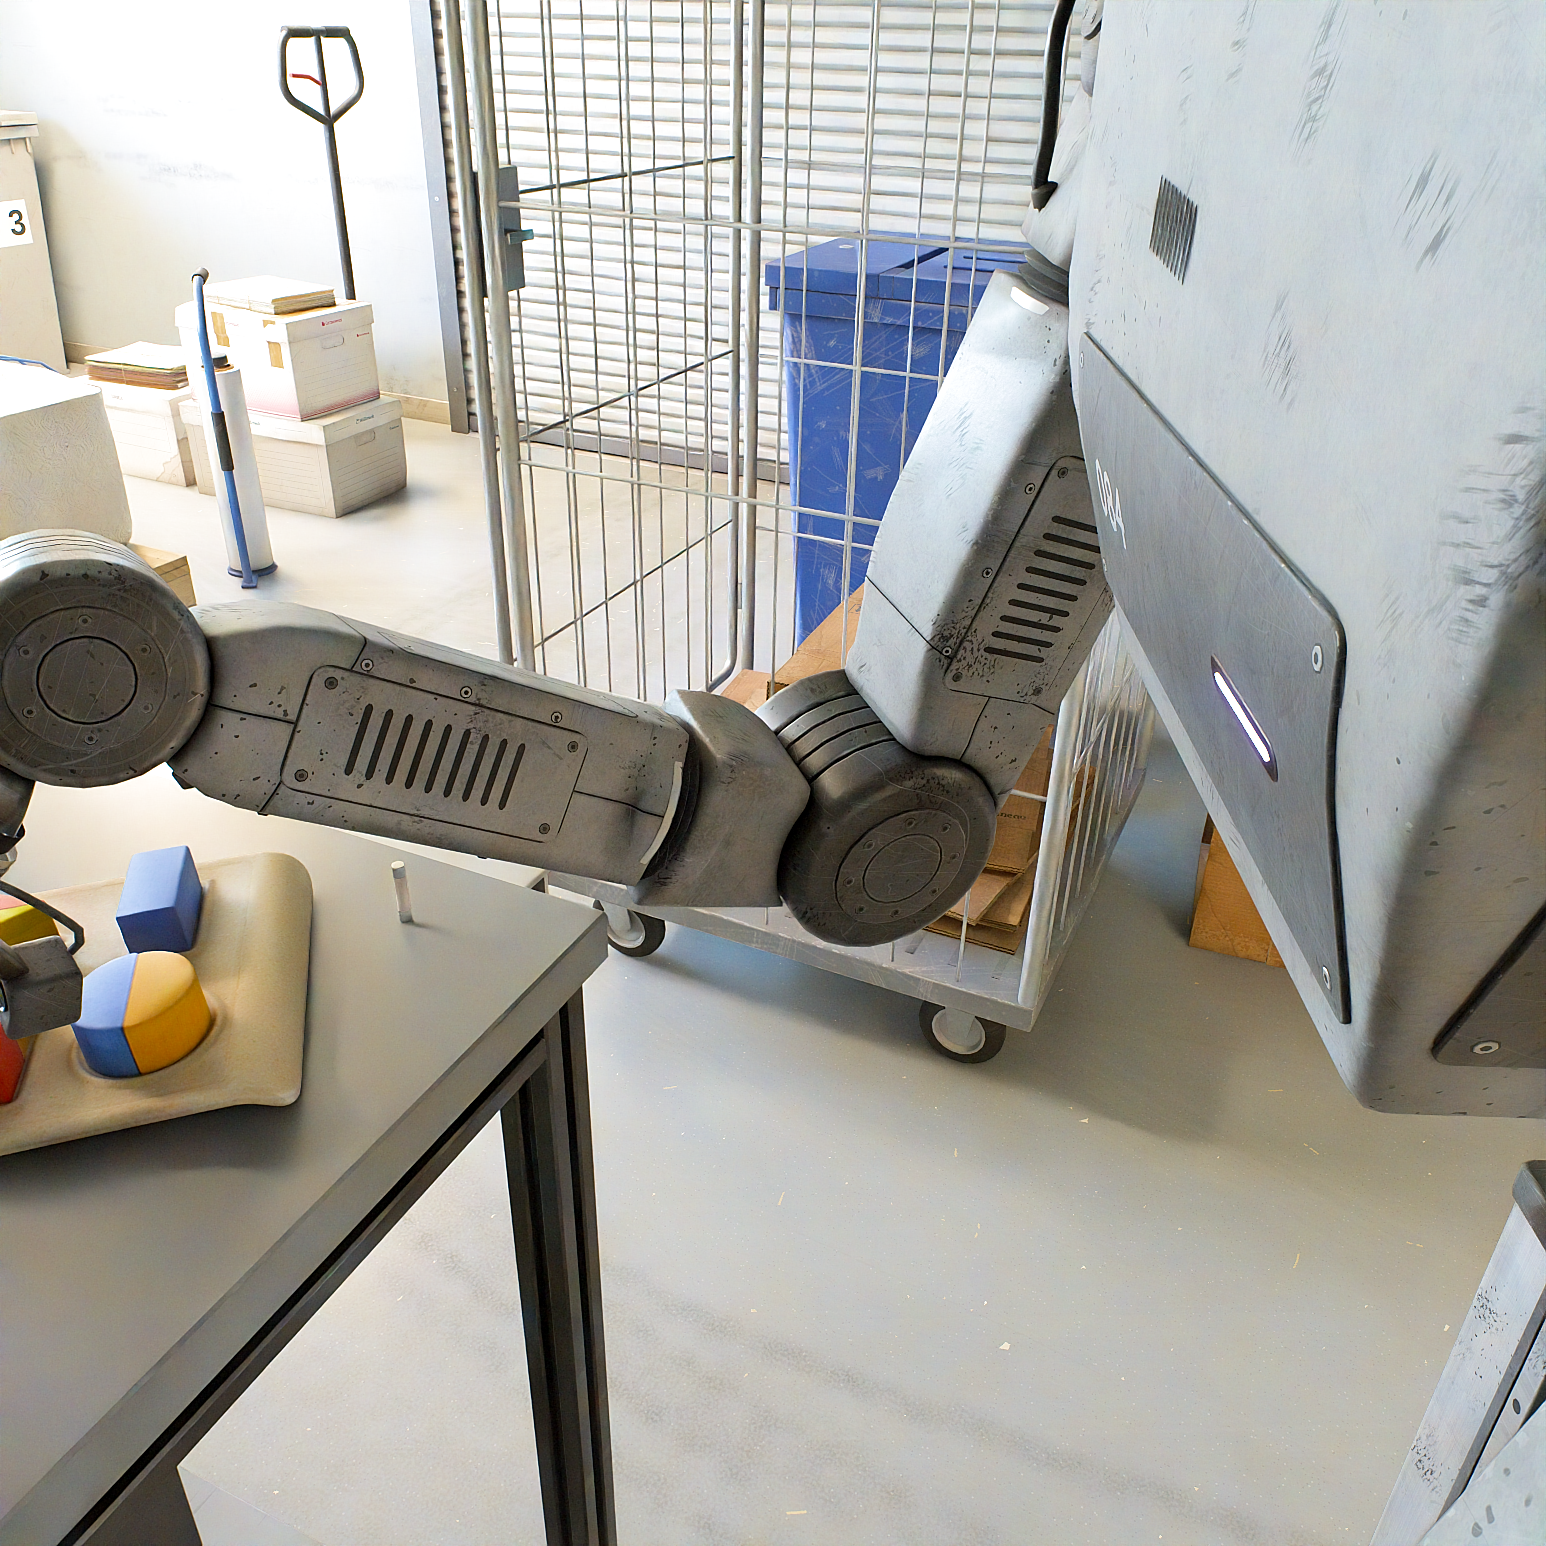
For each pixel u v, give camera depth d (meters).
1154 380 0.300
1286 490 0.217
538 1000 0.611
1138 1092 1.834
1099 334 0.357
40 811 0.723
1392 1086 0.231
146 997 0.526
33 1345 0.437
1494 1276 0.514
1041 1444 1.377
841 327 2.263
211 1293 0.456
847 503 2.267
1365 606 0.186
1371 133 0.189
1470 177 0.160
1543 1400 0.478
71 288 5.176
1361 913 0.204
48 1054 0.538
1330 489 0.199
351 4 4.129
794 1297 1.527
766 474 4.166
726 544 3.691
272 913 0.614
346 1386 1.416
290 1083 0.531
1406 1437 1.393
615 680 2.924
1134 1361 1.465
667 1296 1.525
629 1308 1.509
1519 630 0.151
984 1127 1.769
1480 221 0.158
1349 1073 0.237
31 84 4.811
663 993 1.995
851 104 3.576
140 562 0.411
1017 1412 1.408
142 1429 0.431
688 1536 1.285
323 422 3.688
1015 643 0.514
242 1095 0.514
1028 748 0.555
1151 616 0.337
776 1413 1.400
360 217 4.463
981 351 0.490
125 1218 0.483
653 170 1.873
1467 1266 1.588
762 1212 1.635
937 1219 1.632
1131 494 0.327
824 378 2.321
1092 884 1.946
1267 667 0.226
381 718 0.437
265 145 4.497
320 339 3.669
